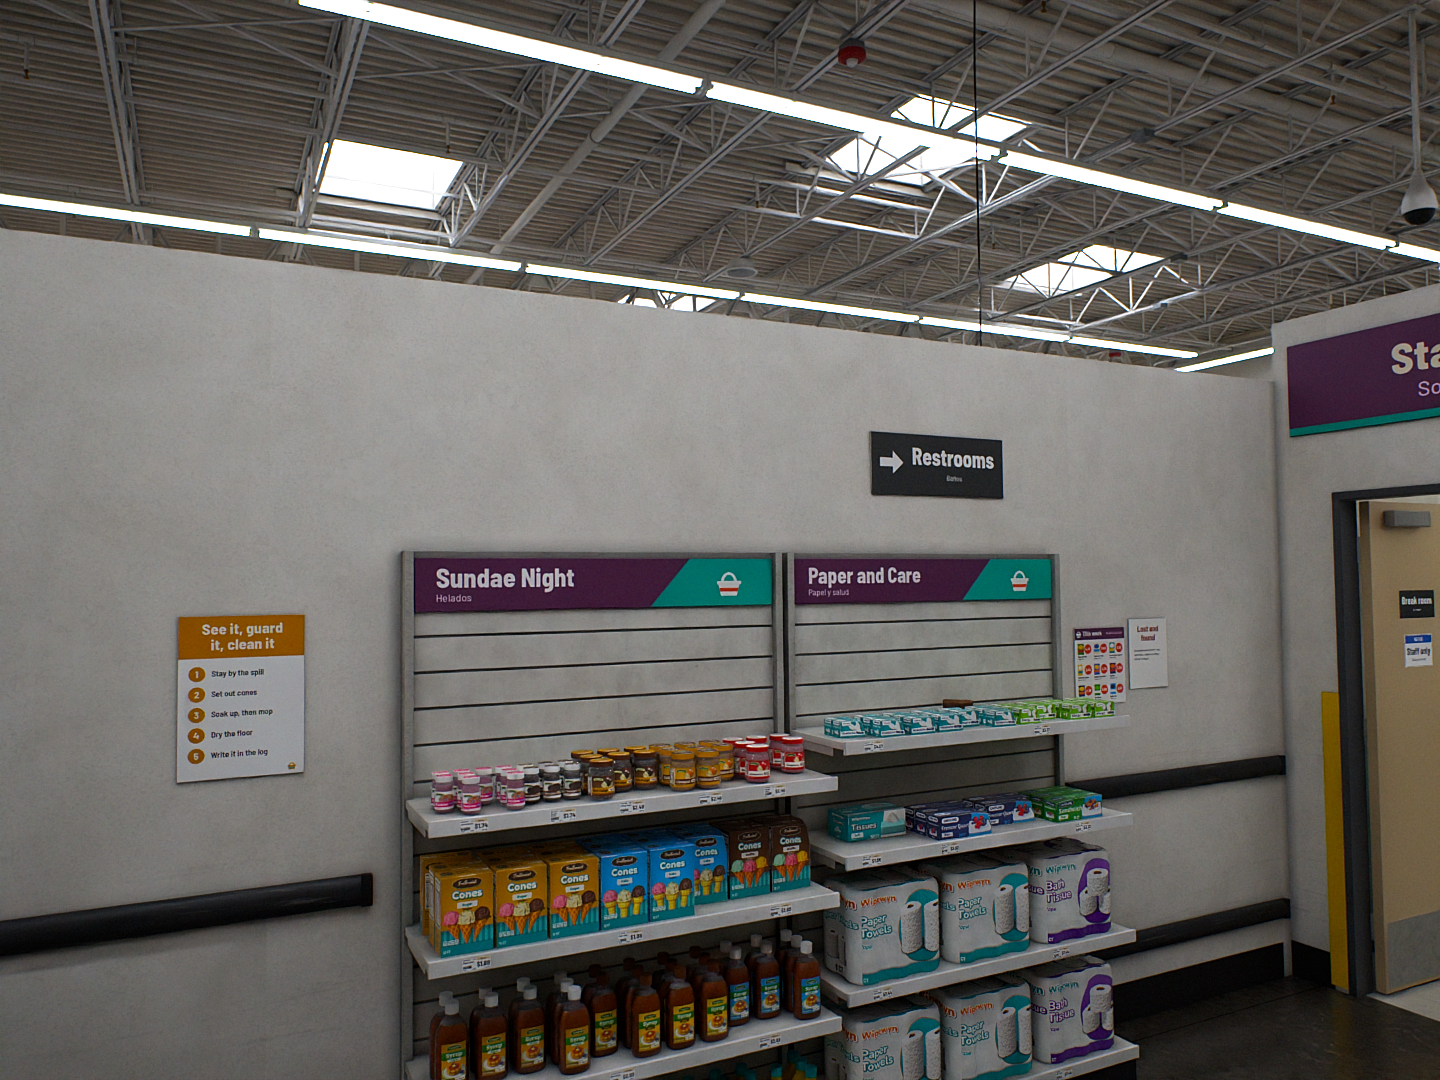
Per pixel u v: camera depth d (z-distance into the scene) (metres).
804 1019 3.002
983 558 3.775
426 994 2.823
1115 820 3.544
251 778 2.686
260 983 2.676
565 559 3.042
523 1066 2.686
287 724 2.724
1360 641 4.355
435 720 2.864
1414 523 4.394
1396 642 4.378
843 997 3.060
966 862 3.433
